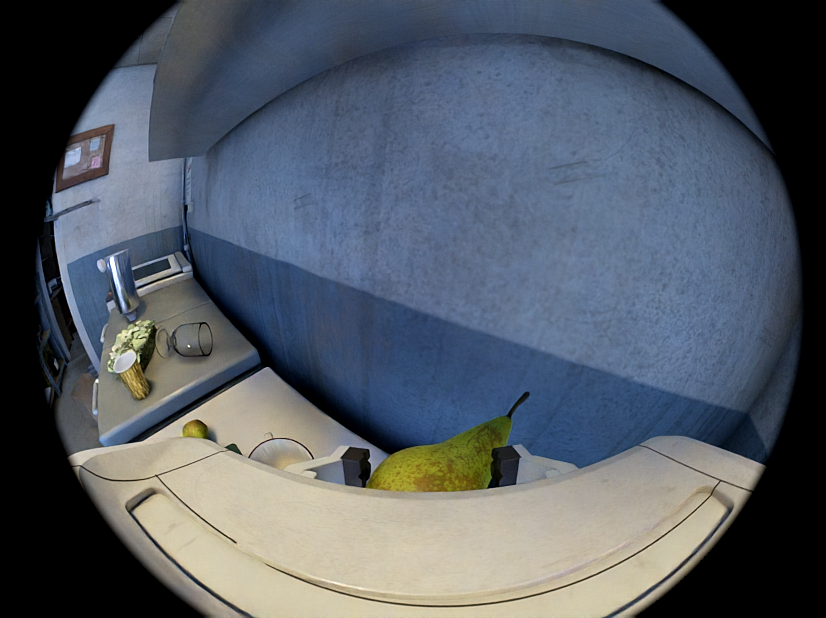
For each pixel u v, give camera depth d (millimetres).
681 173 105
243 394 403
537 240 214
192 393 340
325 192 322
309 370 522
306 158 320
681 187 111
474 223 239
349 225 319
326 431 381
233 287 655
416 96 212
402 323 329
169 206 918
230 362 445
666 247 142
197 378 361
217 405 349
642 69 75
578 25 66
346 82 240
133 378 212
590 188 169
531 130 176
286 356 569
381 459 348
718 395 113
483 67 165
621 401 207
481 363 290
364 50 178
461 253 258
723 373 109
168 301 601
